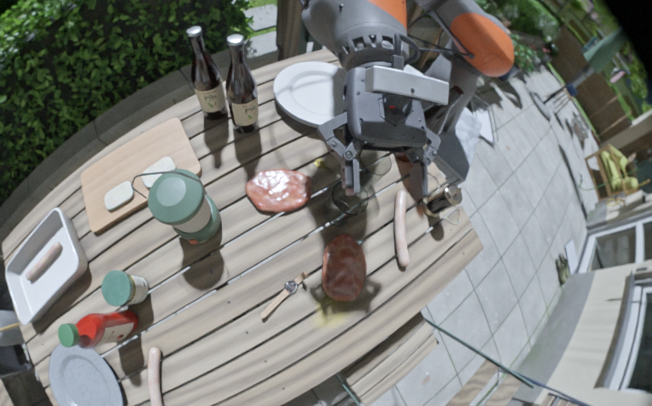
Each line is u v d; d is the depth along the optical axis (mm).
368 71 187
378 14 187
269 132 567
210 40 946
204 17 803
